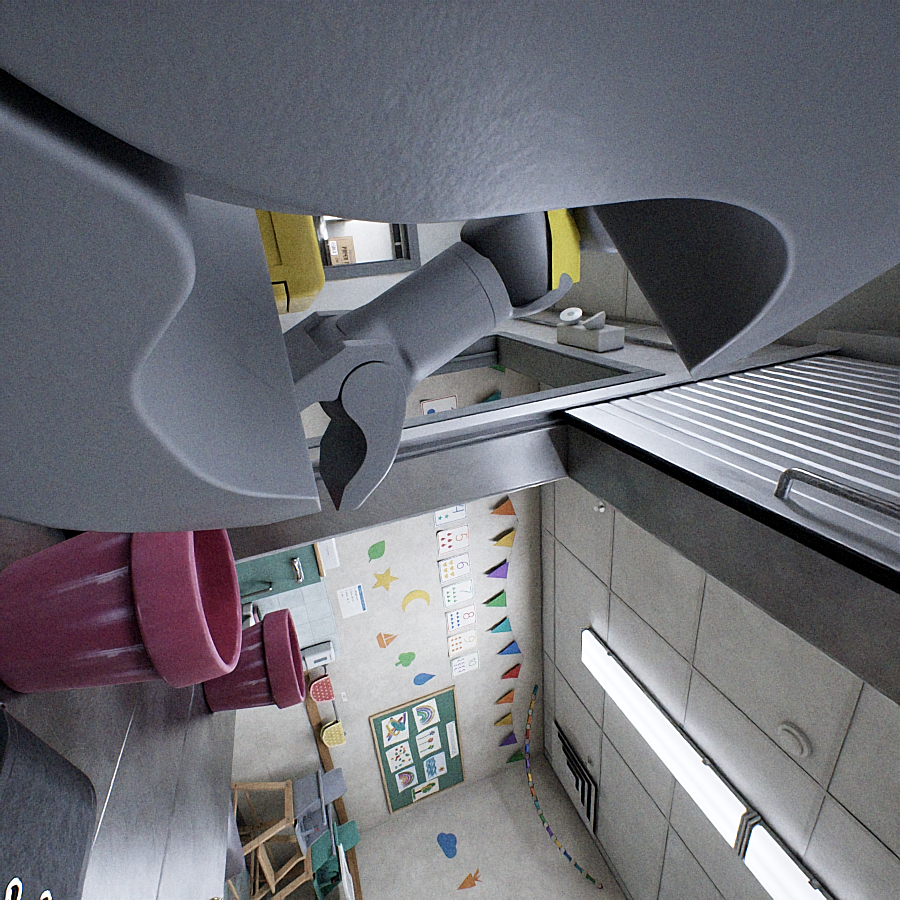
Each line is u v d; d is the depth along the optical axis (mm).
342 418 312
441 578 3366
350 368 285
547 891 3534
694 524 756
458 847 3848
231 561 425
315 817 3409
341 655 3310
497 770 4339
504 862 3725
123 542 309
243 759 3332
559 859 3709
